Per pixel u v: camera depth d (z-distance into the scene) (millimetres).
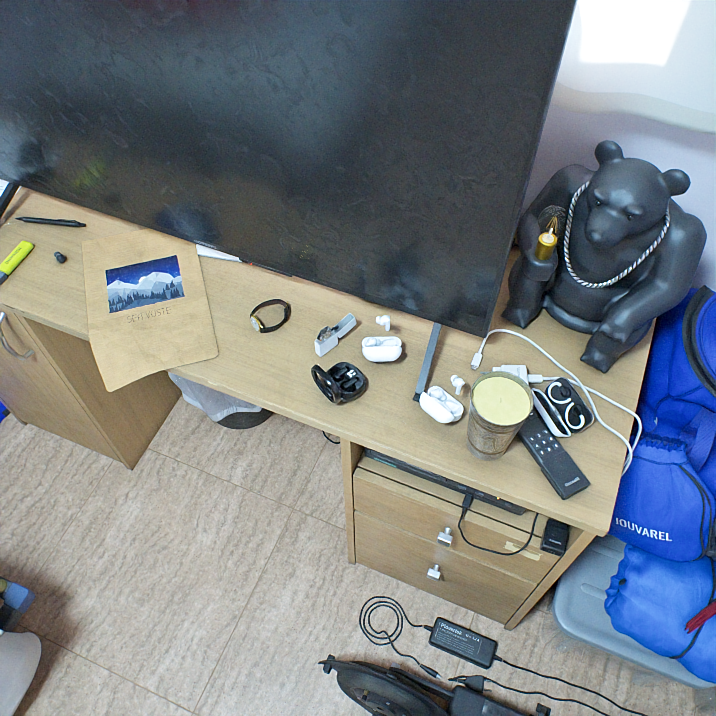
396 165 827
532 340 1106
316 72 765
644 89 916
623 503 1155
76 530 1696
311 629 1562
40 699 1487
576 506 950
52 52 913
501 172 773
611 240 895
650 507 1124
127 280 1181
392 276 1002
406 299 1033
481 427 902
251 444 1822
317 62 754
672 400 1139
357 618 1575
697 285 1239
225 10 748
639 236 946
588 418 988
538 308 1105
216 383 1067
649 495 1118
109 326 1127
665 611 1163
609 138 1077
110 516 1715
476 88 700
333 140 836
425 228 894
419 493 1159
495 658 1506
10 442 1831
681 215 945
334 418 1030
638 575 1194
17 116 1061
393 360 1047
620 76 906
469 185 806
